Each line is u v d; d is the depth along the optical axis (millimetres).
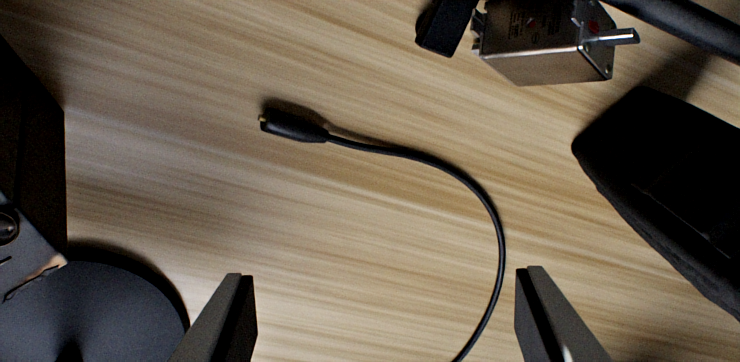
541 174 477
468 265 491
